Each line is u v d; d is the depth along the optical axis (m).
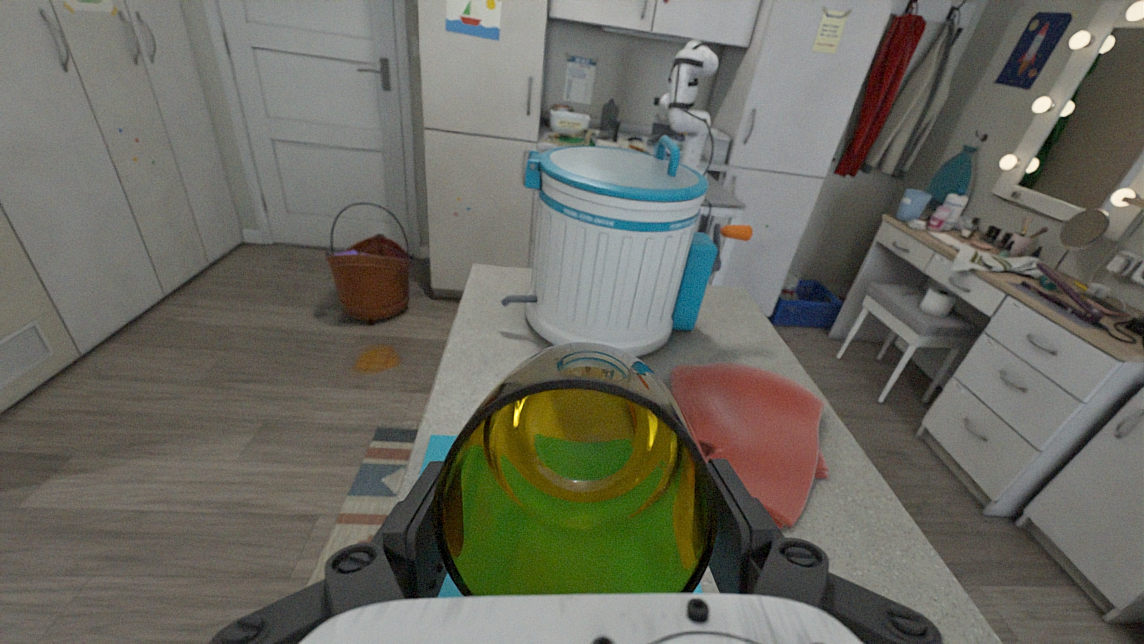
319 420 1.759
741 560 0.117
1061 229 1.864
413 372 2.055
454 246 2.402
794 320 2.858
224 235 2.653
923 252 2.152
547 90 2.515
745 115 2.153
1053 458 1.636
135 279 2.082
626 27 2.062
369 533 1.412
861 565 0.510
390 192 2.760
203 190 2.459
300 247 2.888
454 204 2.287
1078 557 1.557
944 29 2.413
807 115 2.169
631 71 2.492
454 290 2.598
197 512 1.401
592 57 2.446
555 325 0.763
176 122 2.243
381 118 2.547
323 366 2.012
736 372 0.698
